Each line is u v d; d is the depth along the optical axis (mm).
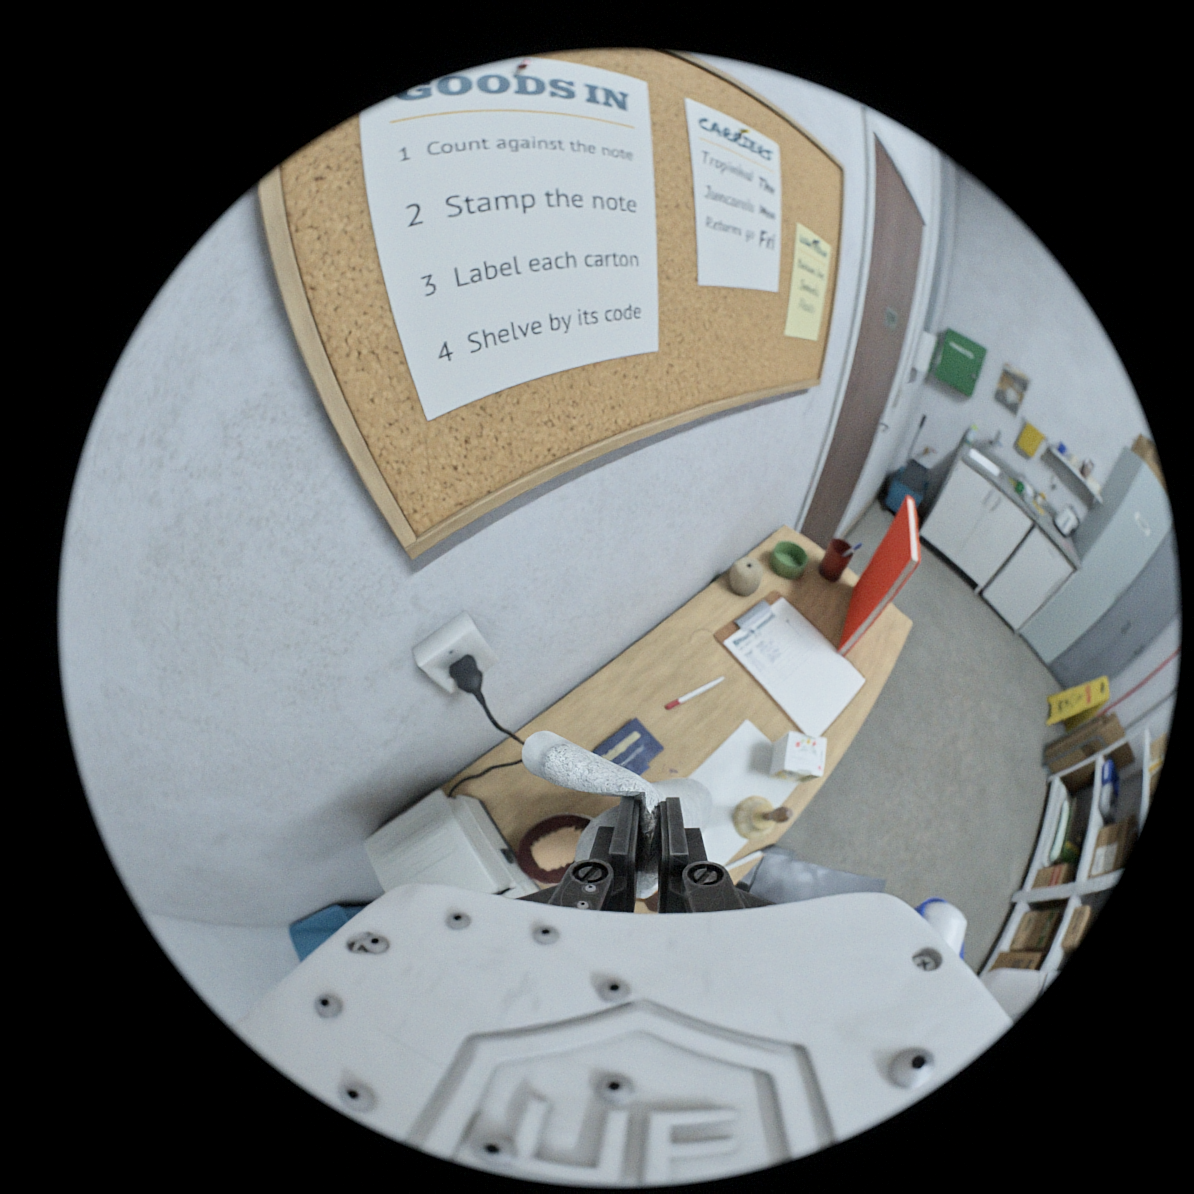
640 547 540
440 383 192
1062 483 809
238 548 148
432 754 504
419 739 457
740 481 617
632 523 488
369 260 89
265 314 67
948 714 1270
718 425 463
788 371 449
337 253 70
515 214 117
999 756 1029
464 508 282
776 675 648
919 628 1609
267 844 289
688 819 182
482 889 330
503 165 75
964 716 1236
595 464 372
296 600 215
